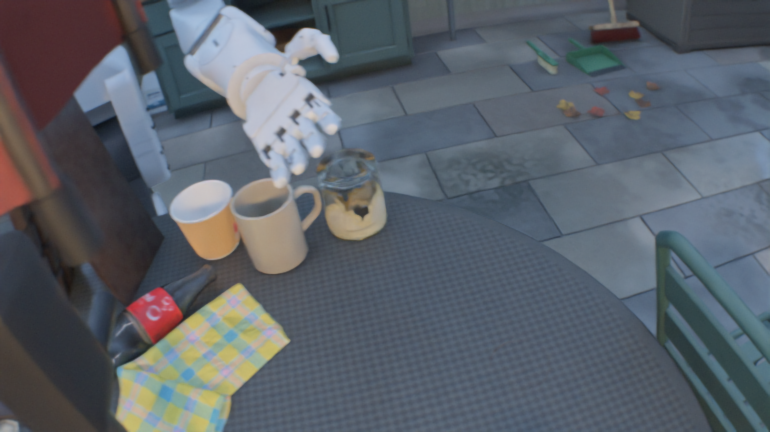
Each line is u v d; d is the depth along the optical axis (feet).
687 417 1.599
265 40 2.112
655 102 7.529
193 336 2.101
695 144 6.686
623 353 1.841
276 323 2.135
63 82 0.767
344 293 2.231
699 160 6.387
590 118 7.342
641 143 6.779
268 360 2.016
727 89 7.707
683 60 8.548
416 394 1.842
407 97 8.271
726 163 6.284
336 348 2.028
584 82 8.137
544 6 10.148
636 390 1.719
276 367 1.988
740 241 5.254
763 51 8.786
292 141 1.554
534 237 5.724
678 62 8.495
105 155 2.275
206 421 1.801
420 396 1.834
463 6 9.854
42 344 0.854
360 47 8.493
